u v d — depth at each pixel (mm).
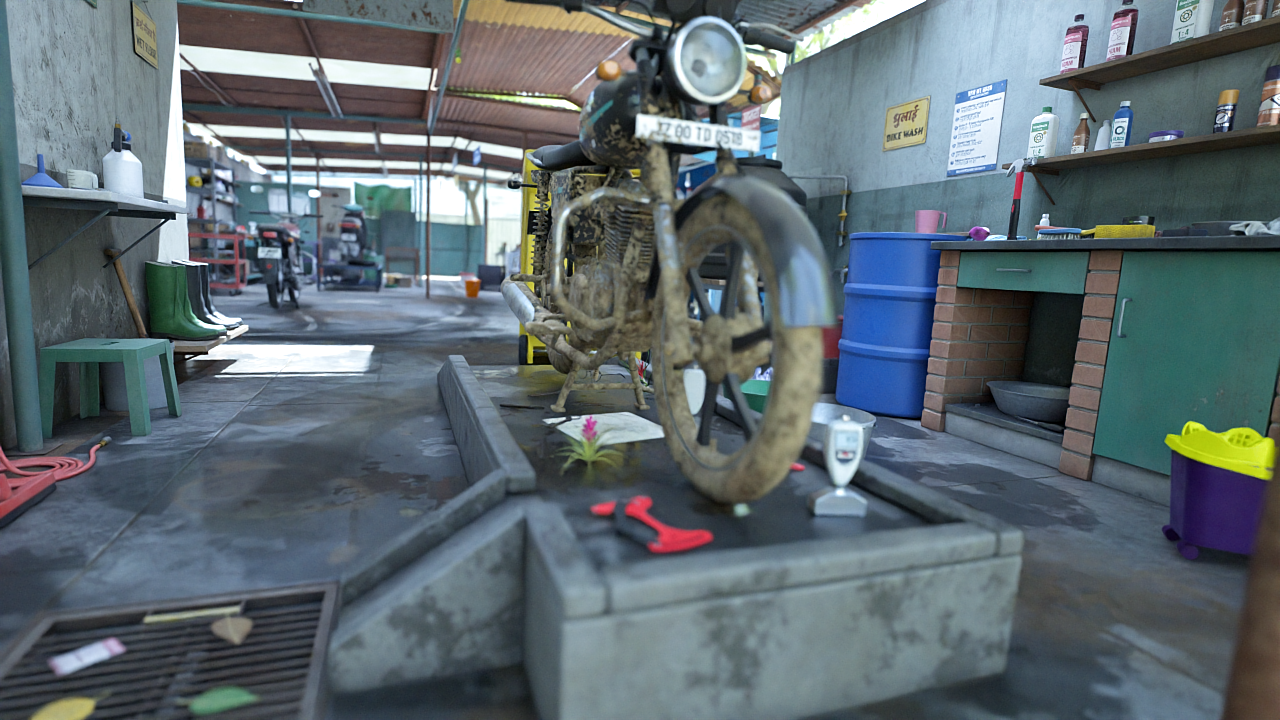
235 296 8262
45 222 2231
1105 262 2186
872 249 3085
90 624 1154
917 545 1004
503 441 1443
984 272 2635
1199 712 1042
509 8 4849
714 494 1214
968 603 1058
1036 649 1198
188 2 4802
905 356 3030
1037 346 2929
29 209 2134
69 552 1378
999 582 1076
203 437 2237
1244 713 698
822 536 1122
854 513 1221
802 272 969
